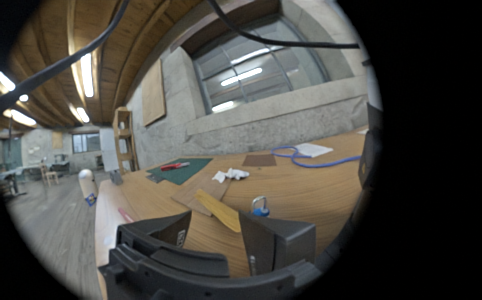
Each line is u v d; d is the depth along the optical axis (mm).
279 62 370
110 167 3011
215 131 599
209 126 622
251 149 446
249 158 339
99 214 98
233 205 127
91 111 2407
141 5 380
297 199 60
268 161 242
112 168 3073
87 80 1115
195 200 169
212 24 498
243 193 151
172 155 921
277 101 323
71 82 863
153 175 375
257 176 191
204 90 875
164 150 1013
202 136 671
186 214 66
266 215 59
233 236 65
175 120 851
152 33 882
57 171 1227
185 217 63
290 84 356
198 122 680
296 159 160
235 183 201
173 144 897
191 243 68
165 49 941
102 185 251
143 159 1519
